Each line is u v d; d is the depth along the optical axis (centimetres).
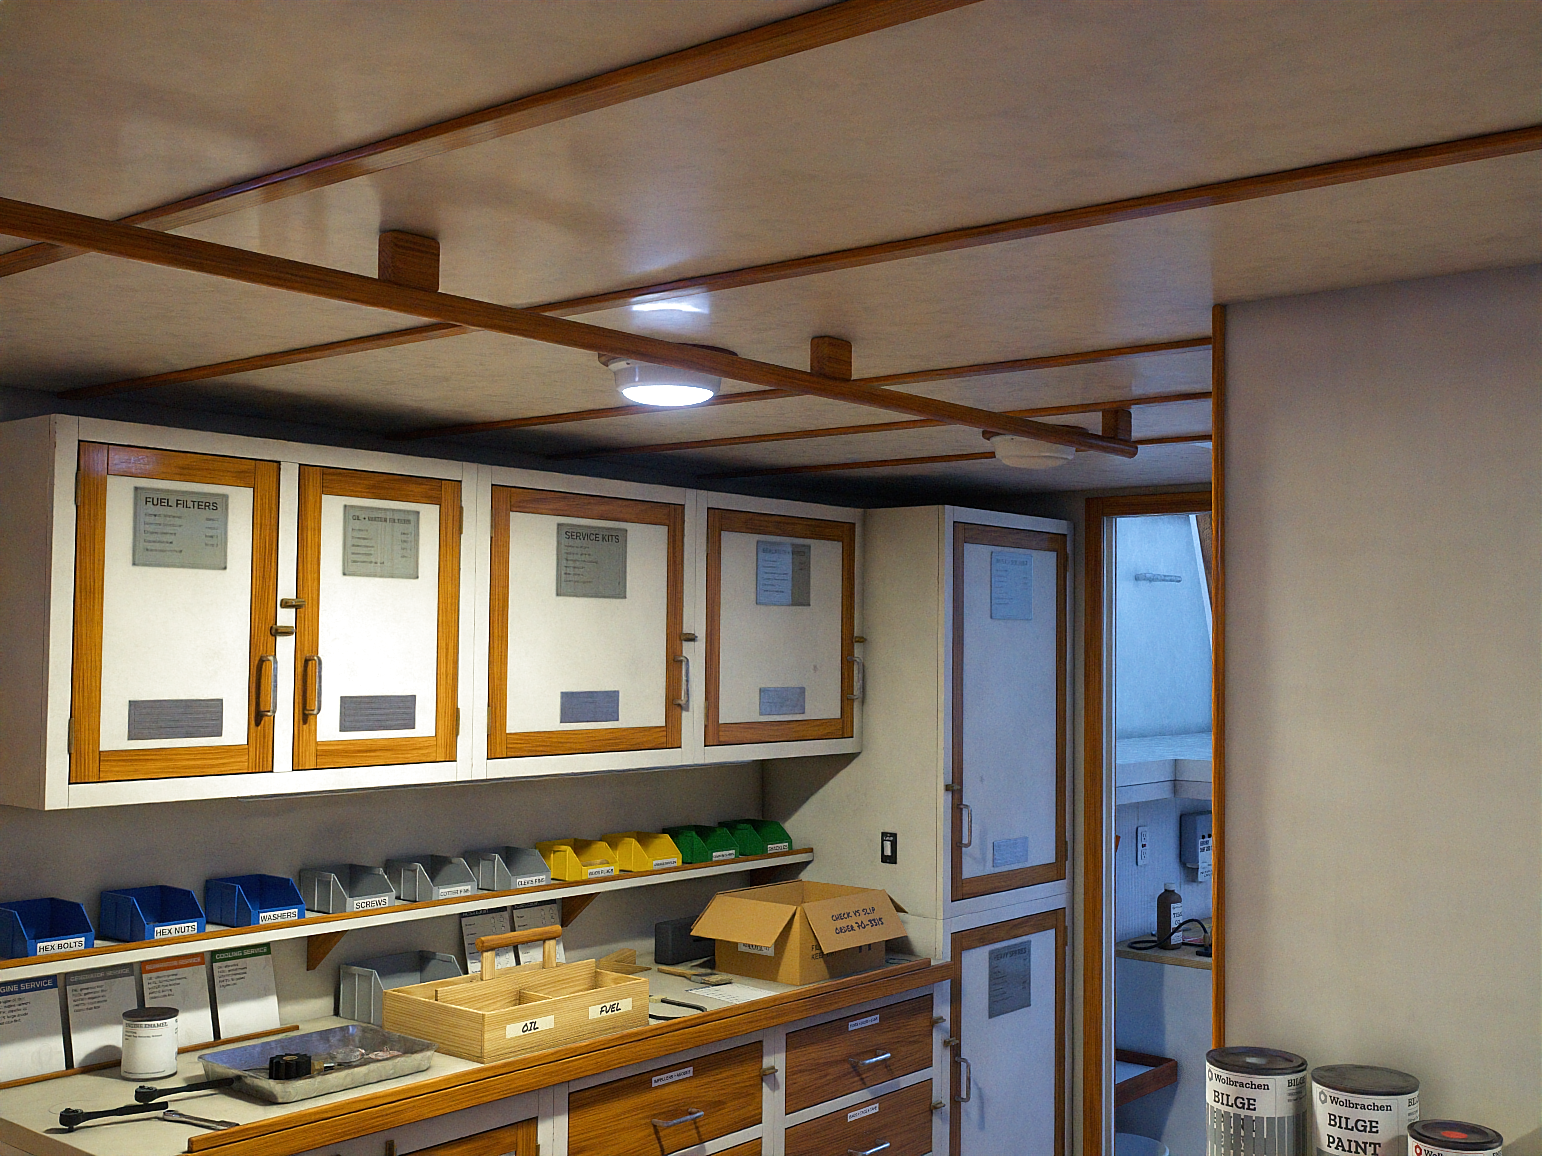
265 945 303.7
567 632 321.8
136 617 252.7
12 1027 265.8
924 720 383.5
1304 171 140.2
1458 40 110.9
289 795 278.3
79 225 139.0
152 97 125.4
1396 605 182.1
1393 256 171.6
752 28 110.1
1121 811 491.4
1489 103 123.5
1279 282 184.2
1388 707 182.3
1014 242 167.4
